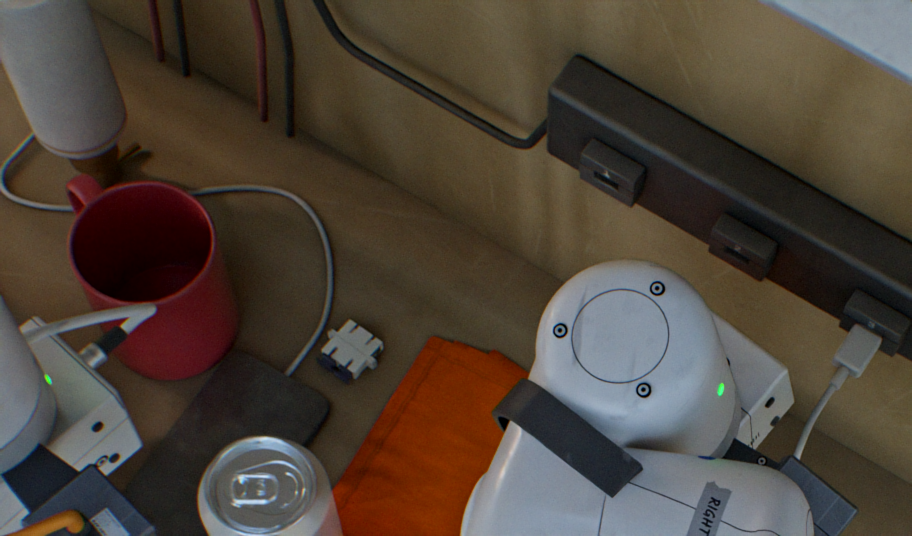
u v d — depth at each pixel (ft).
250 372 3.540
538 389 2.362
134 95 3.771
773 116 2.815
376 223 3.717
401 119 3.493
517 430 2.366
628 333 2.356
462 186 3.590
